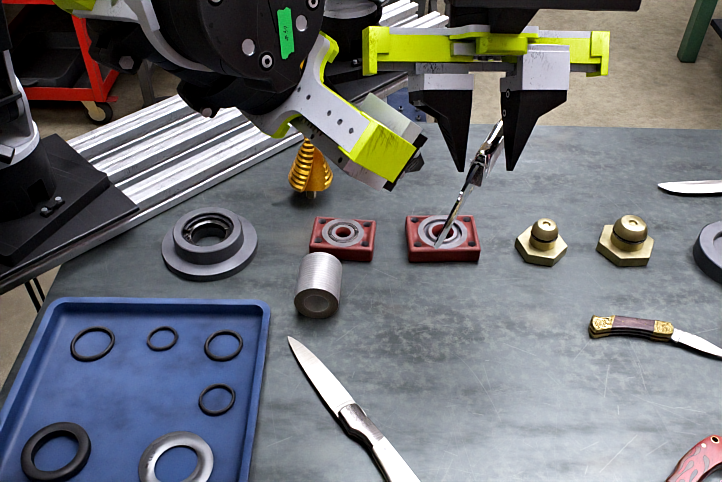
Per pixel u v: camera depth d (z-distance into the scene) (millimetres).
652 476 552
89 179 738
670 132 906
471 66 510
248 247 725
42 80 2340
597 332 648
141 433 571
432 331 657
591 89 2714
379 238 751
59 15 2838
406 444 570
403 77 974
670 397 606
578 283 705
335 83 913
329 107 348
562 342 649
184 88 368
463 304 683
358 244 718
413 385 612
